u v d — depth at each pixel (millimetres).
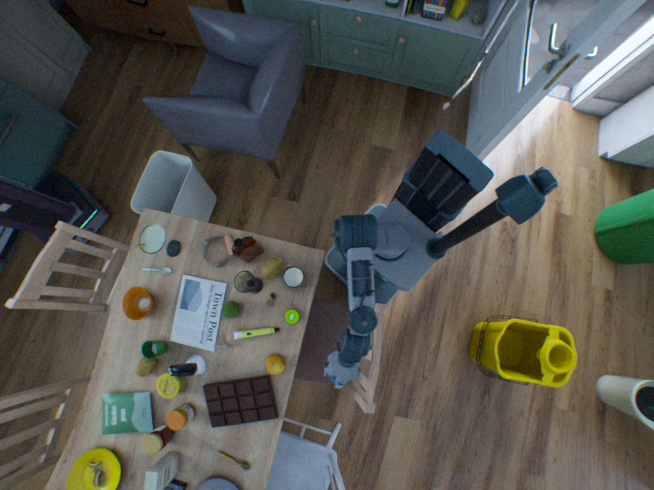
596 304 1928
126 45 2275
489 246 1992
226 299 1169
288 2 1654
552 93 2234
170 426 975
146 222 1220
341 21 1720
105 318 1868
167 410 1084
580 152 2144
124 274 1179
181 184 1906
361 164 2083
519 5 1579
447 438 1765
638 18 2375
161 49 2269
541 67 1199
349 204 2029
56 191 1772
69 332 1846
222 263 1184
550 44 1058
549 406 1801
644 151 1914
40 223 1574
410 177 1055
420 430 1775
